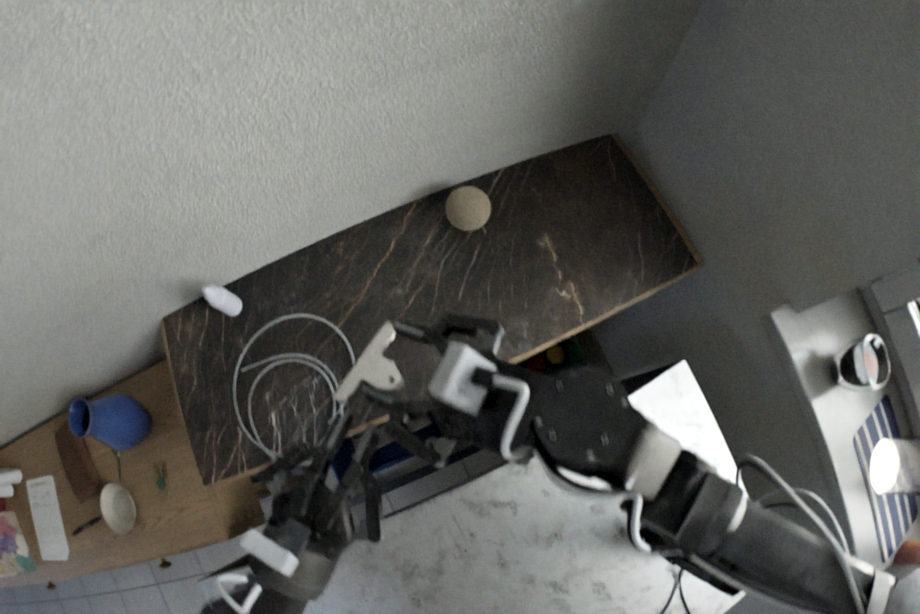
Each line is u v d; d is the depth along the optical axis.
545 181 0.642
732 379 0.707
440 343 0.355
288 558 0.225
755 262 0.551
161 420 0.630
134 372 0.676
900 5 0.164
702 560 0.186
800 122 0.367
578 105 0.561
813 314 0.493
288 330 0.564
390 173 0.538
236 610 0.199
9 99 0.161
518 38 0.393
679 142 0.608
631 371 1.159
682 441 0.544
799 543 0.175
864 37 0.225
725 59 0.430
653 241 0.611
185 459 0.610
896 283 0.409
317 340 0.560
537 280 0.589
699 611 0.456
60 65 0.175
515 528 0.511
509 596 0.479
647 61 0.508
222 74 0.281
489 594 0.480
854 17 0.223
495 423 0.283
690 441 0.544
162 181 0.346
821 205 0.388
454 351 0.252
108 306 0.461
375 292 0.582
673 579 0.477
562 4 0.362
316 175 0.471
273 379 0.542
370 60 0.348
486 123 0.522
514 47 0.405
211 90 0.289
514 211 0.623
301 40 0.292
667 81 0.561
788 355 0.478
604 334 1.251
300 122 0.381
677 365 0.581
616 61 0.487
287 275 0.590
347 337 0.562
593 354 1.368
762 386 0.621
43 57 0.159
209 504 0.588
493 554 0.499
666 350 0.926
